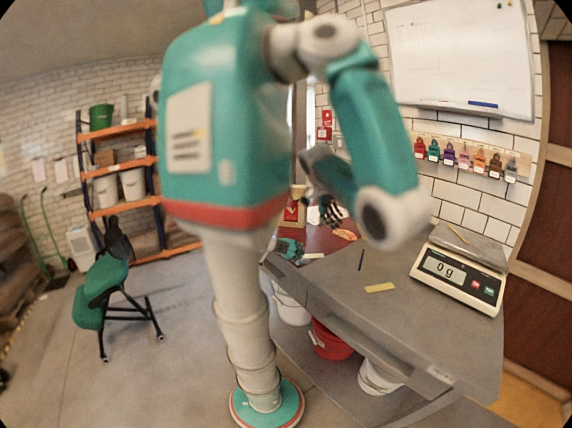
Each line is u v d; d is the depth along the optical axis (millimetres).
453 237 449
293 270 552
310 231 779
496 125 354
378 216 192
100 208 1448
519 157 300
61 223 1313
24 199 845
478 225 519
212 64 148
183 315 1296
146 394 592
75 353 593
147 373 731
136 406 493
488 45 229
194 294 1551
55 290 1027
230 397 672
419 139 636
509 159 333
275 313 1182
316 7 779
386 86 152
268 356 408
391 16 479
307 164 346
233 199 193
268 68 177
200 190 206
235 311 310
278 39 150
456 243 413
